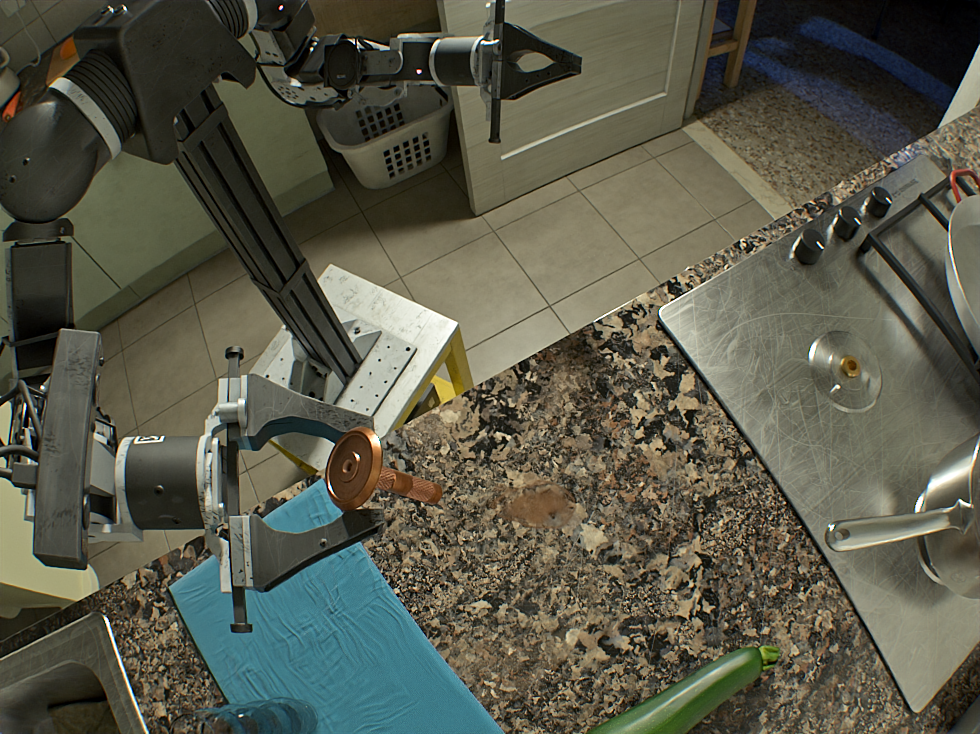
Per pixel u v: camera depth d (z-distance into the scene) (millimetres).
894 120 1896
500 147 1599
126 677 447
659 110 1764
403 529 498
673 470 496
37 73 1074
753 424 499
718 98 1973
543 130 1622
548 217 1765
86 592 1182
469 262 1717
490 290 1667
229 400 335
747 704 397
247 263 724
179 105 447
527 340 1586
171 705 435
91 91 370
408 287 1700
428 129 1724
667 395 527
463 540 489
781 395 508
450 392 1377
